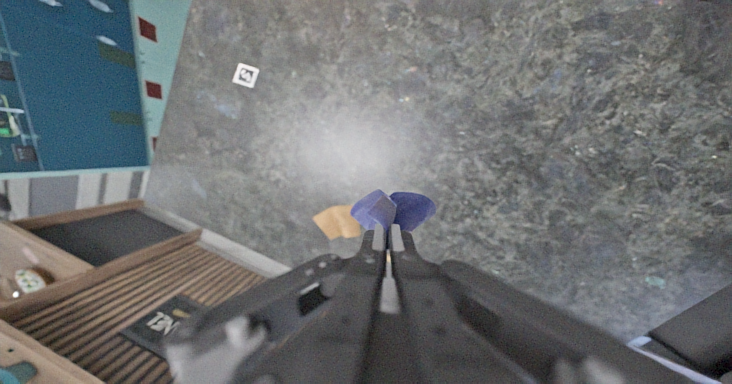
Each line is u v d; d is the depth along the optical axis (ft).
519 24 1.466
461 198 1.830
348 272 0.251
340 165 2.005
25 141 2.037
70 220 4.937
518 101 1.573
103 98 2.507
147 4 2.737
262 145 2.141
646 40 1.345
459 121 1.692
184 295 4.363
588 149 1.547
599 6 1.356
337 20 1.715
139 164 2.999
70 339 3.118
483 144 1.692
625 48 1.376
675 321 3.932
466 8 1.510
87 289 3.888
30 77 1.994
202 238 6.180
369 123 1.853
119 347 3.216
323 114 1.925
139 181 6.201
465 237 1.902
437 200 1.880
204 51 2.039
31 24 1.945
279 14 1.804
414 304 0.179
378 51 1.702
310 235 2.271
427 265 0.279
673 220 1.535
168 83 3.160
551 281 1.827
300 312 0.249
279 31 1.838
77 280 3.650
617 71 1.411
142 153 3.009
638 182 1.527
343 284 0.211
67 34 2.157
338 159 1.996
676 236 1.553
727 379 3.470
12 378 2.693
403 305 0.219
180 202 2.581
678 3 1.277
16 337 2.685
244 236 2.481
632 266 1.662
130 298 3.987
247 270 5.563
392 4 1.605
